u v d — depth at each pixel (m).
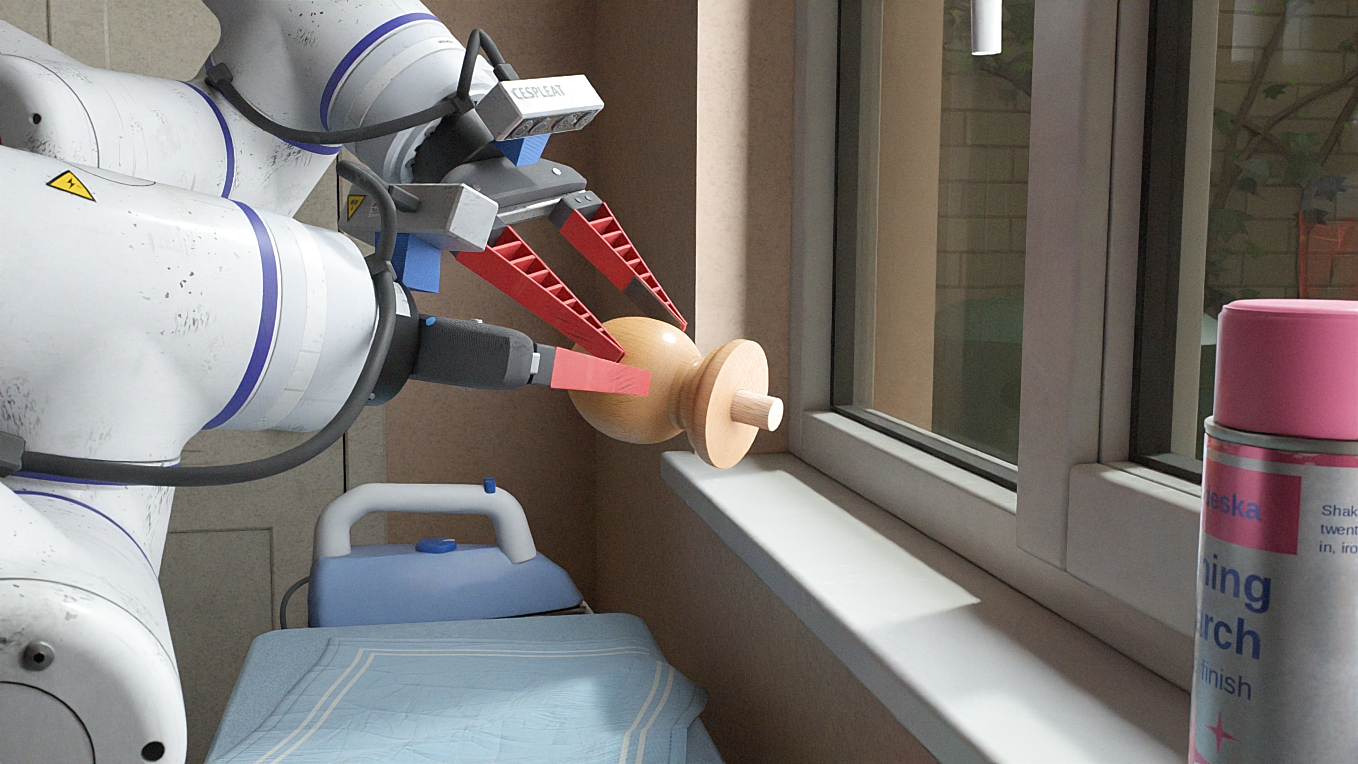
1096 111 0.685
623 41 1.720
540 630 1.266
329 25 0.790
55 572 0.368
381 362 0.559
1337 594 0.403
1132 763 0.554
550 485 2.050
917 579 0.846
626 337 0.771
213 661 1.975
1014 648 0.707
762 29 1.276
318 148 0.848
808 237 1.257
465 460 2.020
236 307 0.521
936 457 1.012
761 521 1.012
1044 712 0.613
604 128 1.908
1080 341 0.698
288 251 0.548
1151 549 0.624
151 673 0.362
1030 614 0.770
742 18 1.271
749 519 1.019
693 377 0.761
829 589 0.821
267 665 1.160
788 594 0.871
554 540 2.061
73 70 0.721
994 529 0.847
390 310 0.576
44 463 0.469
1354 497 0.399
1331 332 0.397
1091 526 0.680
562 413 2.041
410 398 1.994
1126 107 0.688
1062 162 0.704
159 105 0.761
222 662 1.977
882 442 1.082
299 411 0.569
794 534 0.970
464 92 0.774
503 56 1.962
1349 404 0.398
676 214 1.384
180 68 1.871
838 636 0.766
